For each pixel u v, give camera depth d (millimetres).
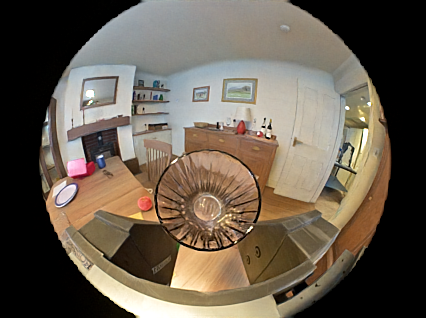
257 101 1524
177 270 170
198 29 564
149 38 533
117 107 1266
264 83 1342
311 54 463
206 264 203
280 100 1322
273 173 1766
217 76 1680
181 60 1392
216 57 1322
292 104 1239
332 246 258
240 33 604
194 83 1971
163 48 876
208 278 160
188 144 1959
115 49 402
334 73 461
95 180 403
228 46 943
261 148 1325
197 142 1835
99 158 510
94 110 853
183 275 158
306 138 1149
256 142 1336
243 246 64
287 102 1272
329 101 745
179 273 162
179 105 2373
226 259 222
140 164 2153
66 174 561
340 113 697
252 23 379
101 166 537
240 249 70
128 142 1732
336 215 505
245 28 491
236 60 1340
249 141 1381
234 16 318
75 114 507
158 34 514
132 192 428
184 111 2351
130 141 1770
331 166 1020
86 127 756
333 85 646
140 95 1745
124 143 1652
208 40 814
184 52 1111
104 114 1073
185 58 1329
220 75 1645
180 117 2471
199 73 1824
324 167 1073
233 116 1830
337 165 1184
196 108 2161
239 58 1265
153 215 342
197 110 2165
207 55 1258
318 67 619
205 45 944
